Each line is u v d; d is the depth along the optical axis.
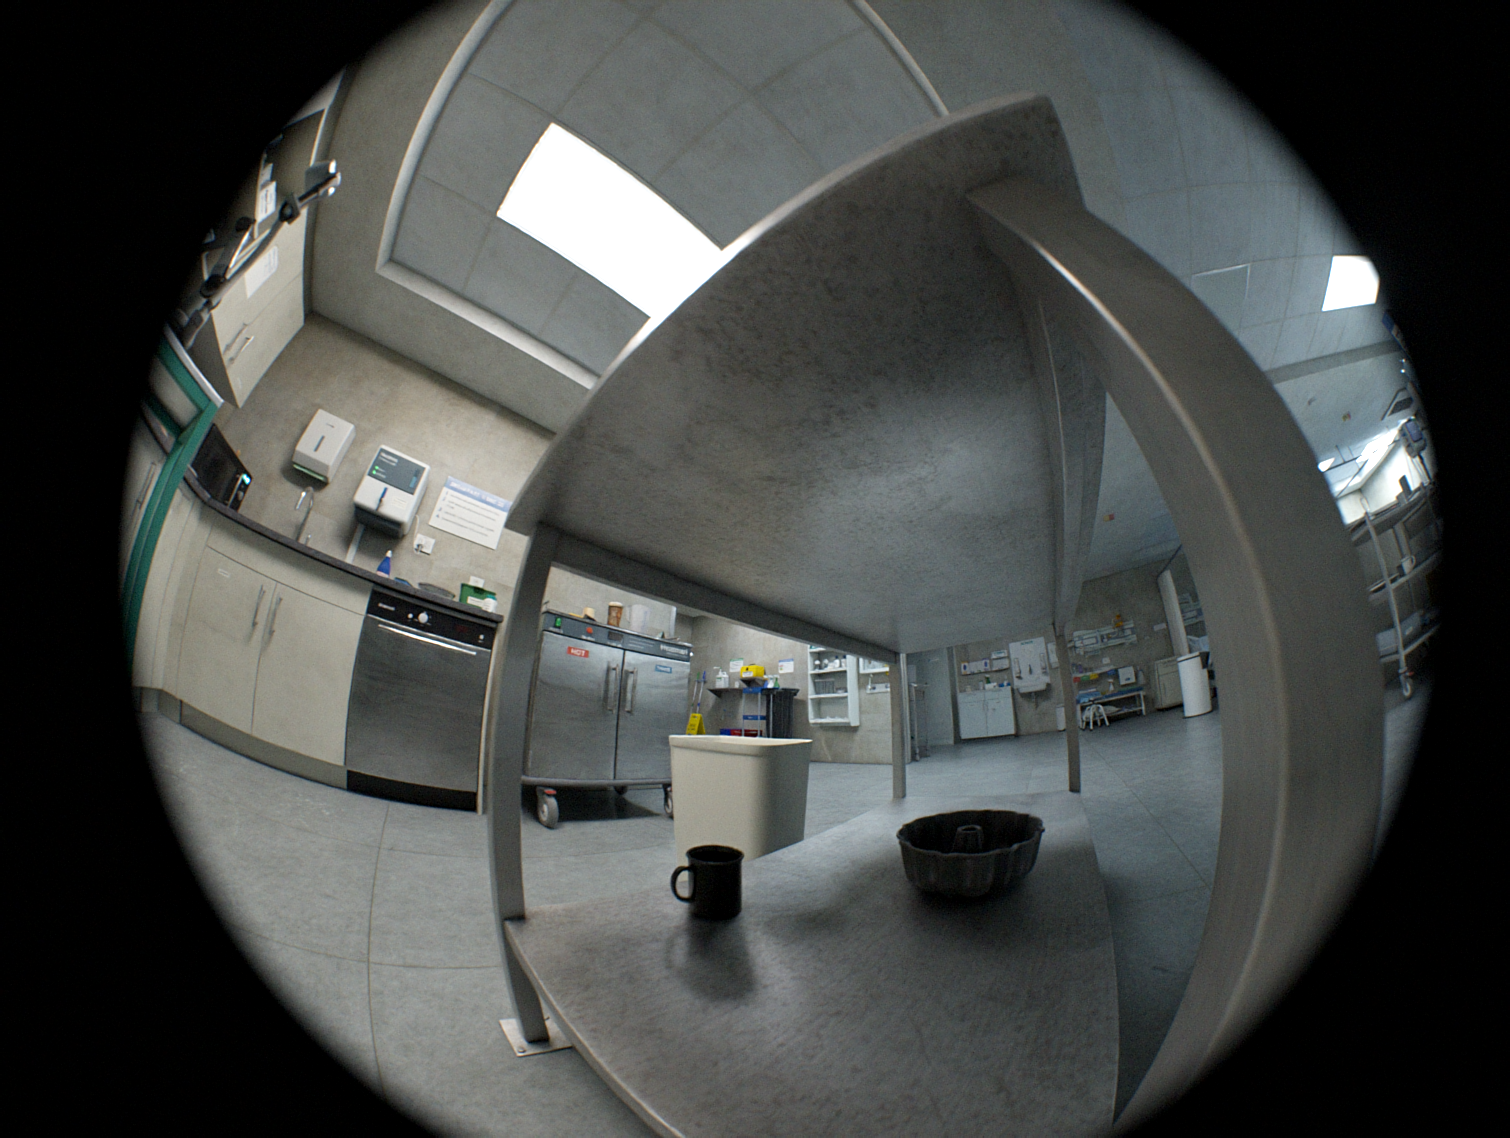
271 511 0.723
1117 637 4.484
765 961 0.289
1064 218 0.085
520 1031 0.174
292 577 0.631
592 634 1.636
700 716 5.545
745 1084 0.101
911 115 0.738
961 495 0.417
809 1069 0.119
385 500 1.229
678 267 1.485
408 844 0.572
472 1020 0.150
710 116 0.785
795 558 0.593
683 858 0.848
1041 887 0.359
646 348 0.241
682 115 0.765
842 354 0.251
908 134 0.114
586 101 0.603
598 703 1.564
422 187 0.638
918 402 0.290
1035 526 0.476
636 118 0.741
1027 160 0.097
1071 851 0.443
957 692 6.090
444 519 1.641
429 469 1.461
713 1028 0.168
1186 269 0.879
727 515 0.472
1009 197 0.106
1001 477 0.378
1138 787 1.136
